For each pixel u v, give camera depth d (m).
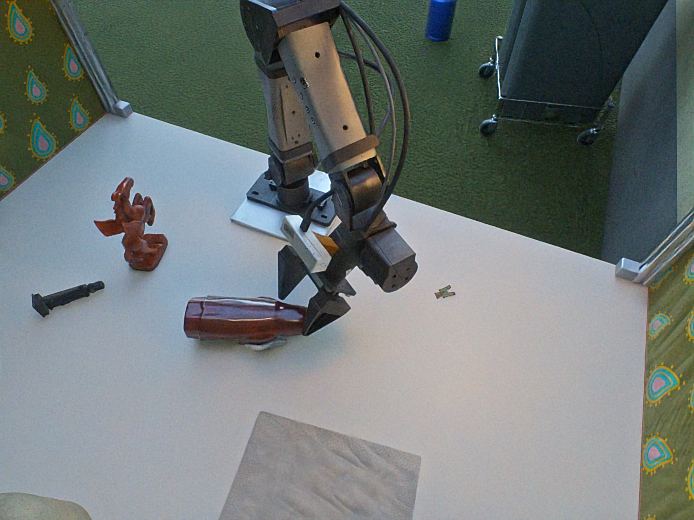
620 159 1.924
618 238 1.602
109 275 0.805
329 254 0.627
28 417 0.658
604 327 0.755
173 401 0.674
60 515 0.519
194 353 0.719
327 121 0.539
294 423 0.656
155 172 0.960
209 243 0.850
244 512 0.589
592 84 1.846
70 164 0.971
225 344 0.729
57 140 0.981
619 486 0.613
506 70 2.154
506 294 0.791
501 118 2.033
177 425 0.654
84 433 0.646
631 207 1.582
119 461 0.624
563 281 0.808
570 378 0.702
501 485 0.612
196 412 0.665
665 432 0.599
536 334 0.746
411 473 0.619
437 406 0.674
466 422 0.661
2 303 0.769
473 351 0.727
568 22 1.660
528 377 0.702
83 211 0.893
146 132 1.036
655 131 1.614
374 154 0.560
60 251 0.835
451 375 0.703
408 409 0.671
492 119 2.064
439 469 0.623
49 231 0.862
